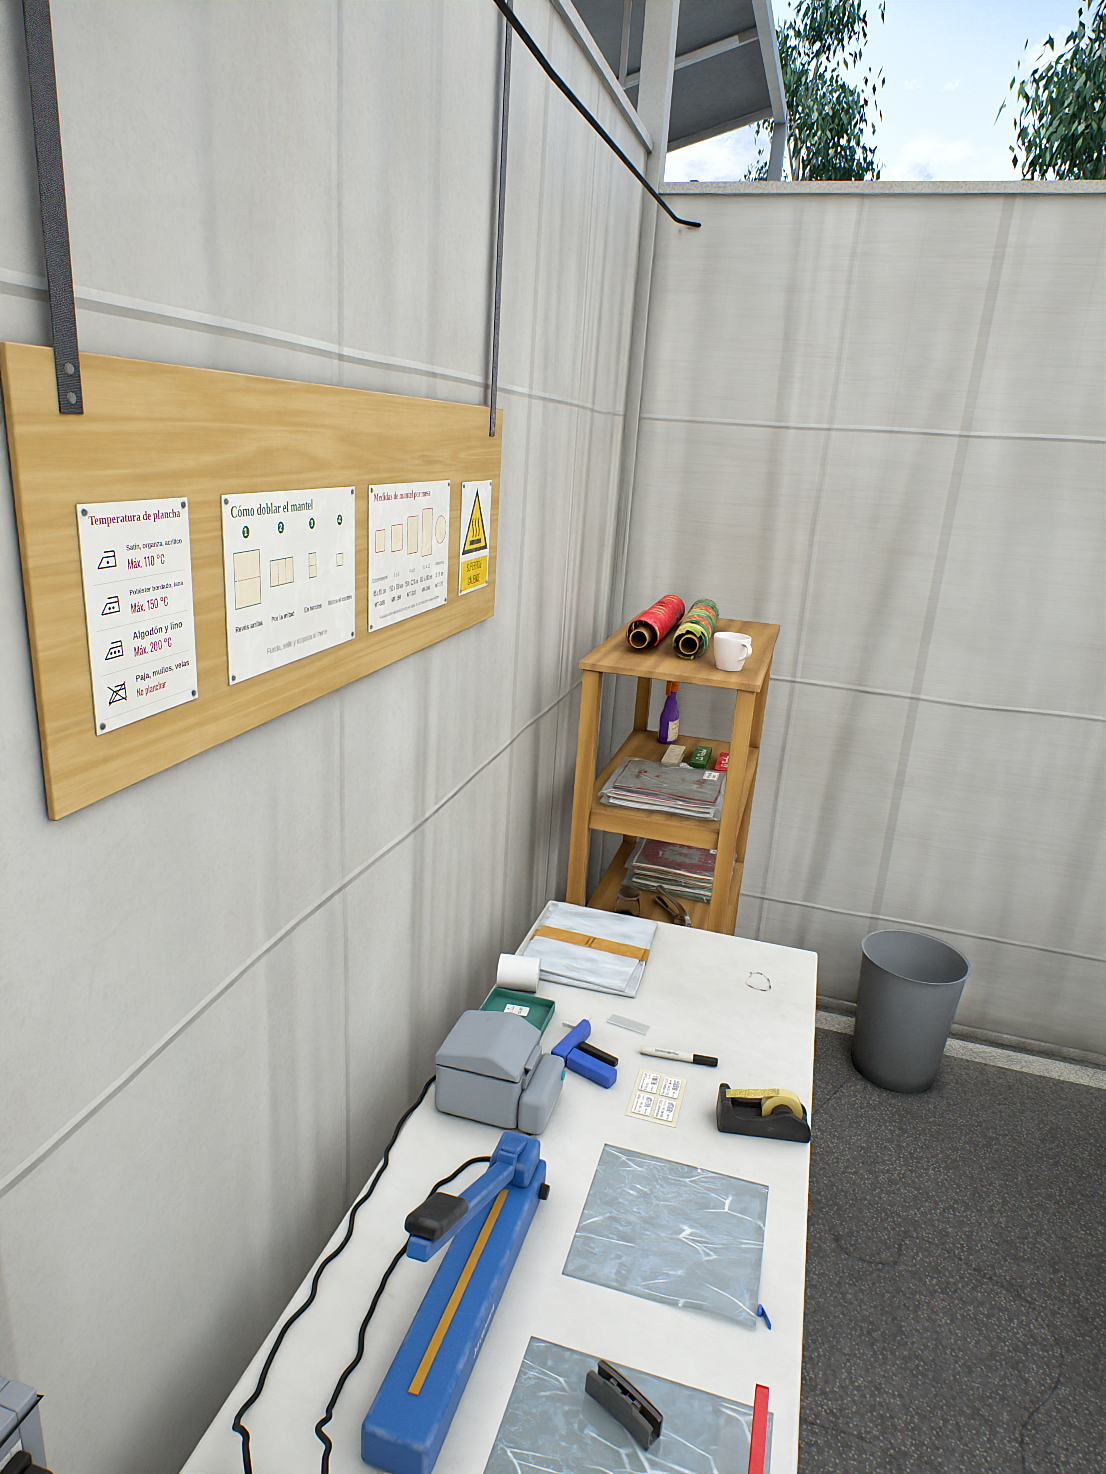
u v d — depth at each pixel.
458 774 1.876
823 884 3.121
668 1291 1.246
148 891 0.995
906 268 2.570
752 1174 1.456
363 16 1.158
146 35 0.825
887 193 2.530
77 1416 1.006
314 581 1.203
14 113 0.711
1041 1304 2.131
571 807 2.922
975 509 2.682
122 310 0.843
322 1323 1.169
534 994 1.886
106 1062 0.968
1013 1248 2.278
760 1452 1.053
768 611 2.929
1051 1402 1.909
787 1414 1.097
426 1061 1.940
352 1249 1.277
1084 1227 2.356
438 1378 1.047
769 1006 1.899
